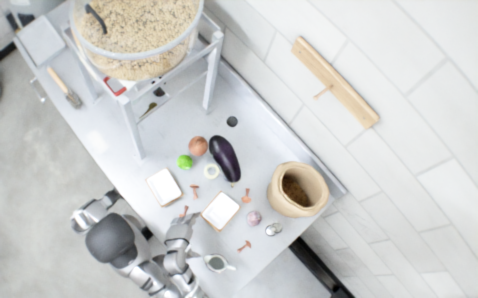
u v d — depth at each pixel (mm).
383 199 1257
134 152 1466
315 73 1077
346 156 1282
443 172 918
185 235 1123
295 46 1066
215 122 1545
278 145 1550
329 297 2124
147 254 1173
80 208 1165
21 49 1536
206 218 1378
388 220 1314
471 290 1103
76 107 1480
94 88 1429
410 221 1196
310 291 2123
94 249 952
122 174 1434
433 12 645
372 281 1803
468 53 635
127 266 1120
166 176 1422
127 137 1480
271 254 1416
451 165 876
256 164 1515
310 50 1032
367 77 945
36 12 1773
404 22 726
